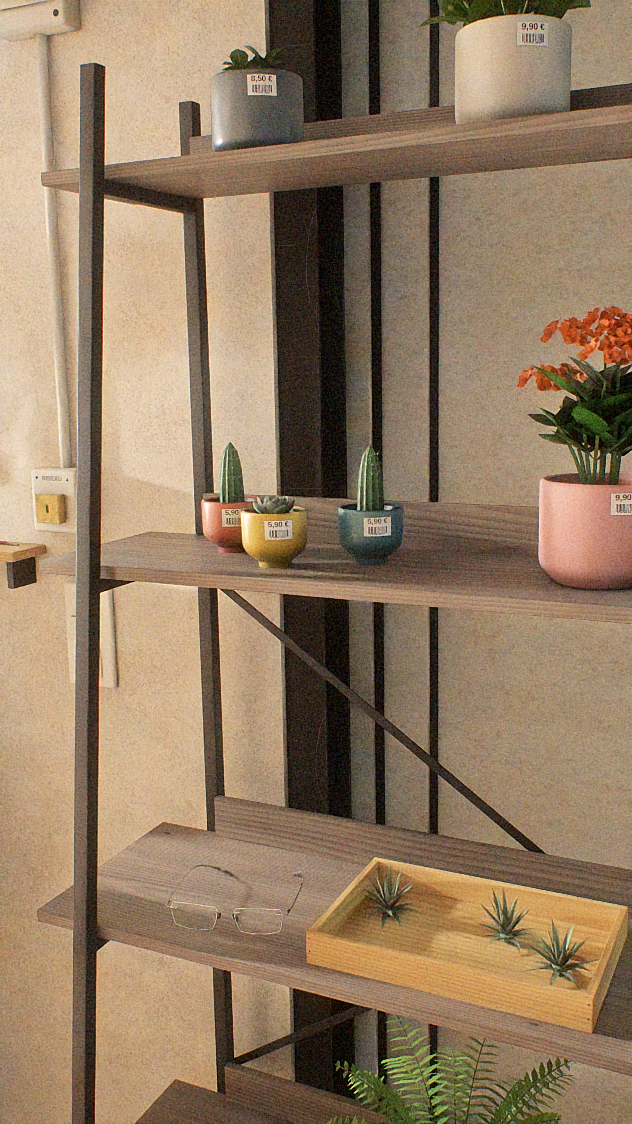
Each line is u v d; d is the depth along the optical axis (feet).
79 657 3.865
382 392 5.036
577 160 3.581
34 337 4.996
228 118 3.656
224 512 4.003
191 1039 5.310
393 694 5.280
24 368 5.051
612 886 3.982
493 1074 5.460
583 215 4.564
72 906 4.143
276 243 4.427
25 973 5.734
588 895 4.029
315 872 4.382
